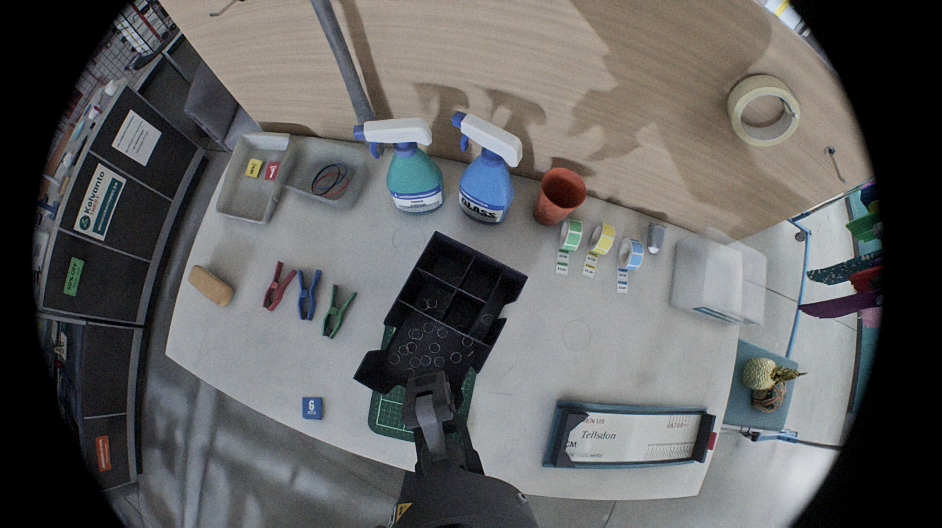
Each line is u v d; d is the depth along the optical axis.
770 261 1.471
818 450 1.102
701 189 0.452
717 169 0.386
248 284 0.570
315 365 0.537
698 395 0.517
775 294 1.421
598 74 0.320
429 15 0.296
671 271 0.578
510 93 0.404
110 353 0.995
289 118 0.584
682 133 0.354
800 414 1.212
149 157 1.099
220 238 0.592
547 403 0.524
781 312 1.392
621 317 0.557
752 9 0.135
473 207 0.537
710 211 0.501
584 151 0.483
